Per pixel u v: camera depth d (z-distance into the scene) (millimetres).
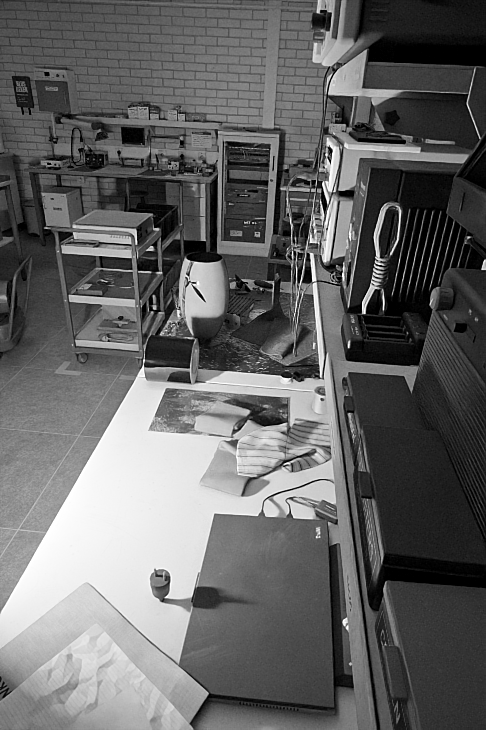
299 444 1252
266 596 842
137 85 4943
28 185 5541
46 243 5305
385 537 270
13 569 1718
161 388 1479
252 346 1751
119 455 1200
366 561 303
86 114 4924
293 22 4559
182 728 673
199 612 820
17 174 5494
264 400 1441
